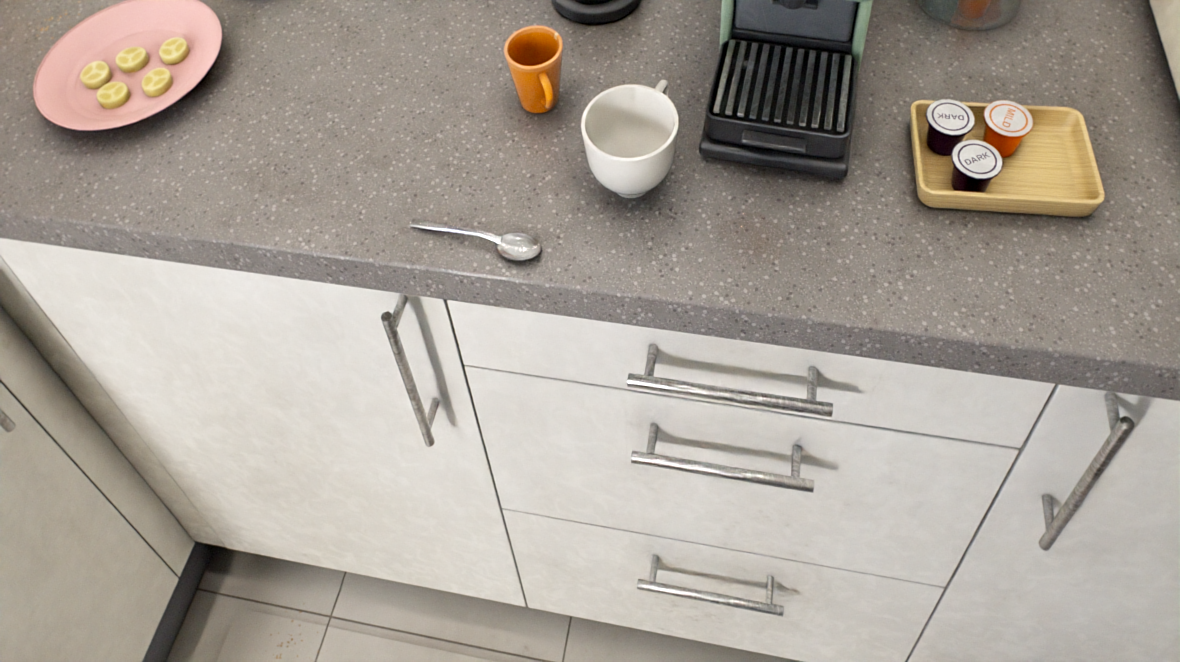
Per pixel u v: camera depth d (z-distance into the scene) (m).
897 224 0.761
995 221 0.757
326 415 1.075
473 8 0.976
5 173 0.867
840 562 1.073
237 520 1.375
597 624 1.521
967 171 0.746
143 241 0.823
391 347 0.858
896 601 1.115
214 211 0.820
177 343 1.025
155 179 0.849
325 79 0.921
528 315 0.850
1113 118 0.819
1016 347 0.685
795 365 0.821
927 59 0.882
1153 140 0.800
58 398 1.152
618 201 0.796
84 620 1.237
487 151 0.844
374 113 0.885
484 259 0.767
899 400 0.826
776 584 1.150
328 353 0.973
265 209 0.817
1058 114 0.801
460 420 1.018
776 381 0.844
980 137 0.810
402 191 0.820
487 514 1.178
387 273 0.781
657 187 0.803
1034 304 0.705
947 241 0.747
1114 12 0.907
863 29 0.803
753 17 0.827
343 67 0.930
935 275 0.727
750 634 1.282
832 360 0.805
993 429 0.828
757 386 0.856
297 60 0.942
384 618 1.549
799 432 0.896
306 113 0.892
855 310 0.712
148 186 0.844
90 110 0.905
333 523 1.306
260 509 1.325
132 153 0.873
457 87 0.901
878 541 1.018
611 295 0.740
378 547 1.336
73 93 0.921
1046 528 0.867
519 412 0.979
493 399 0.971
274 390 1.057
